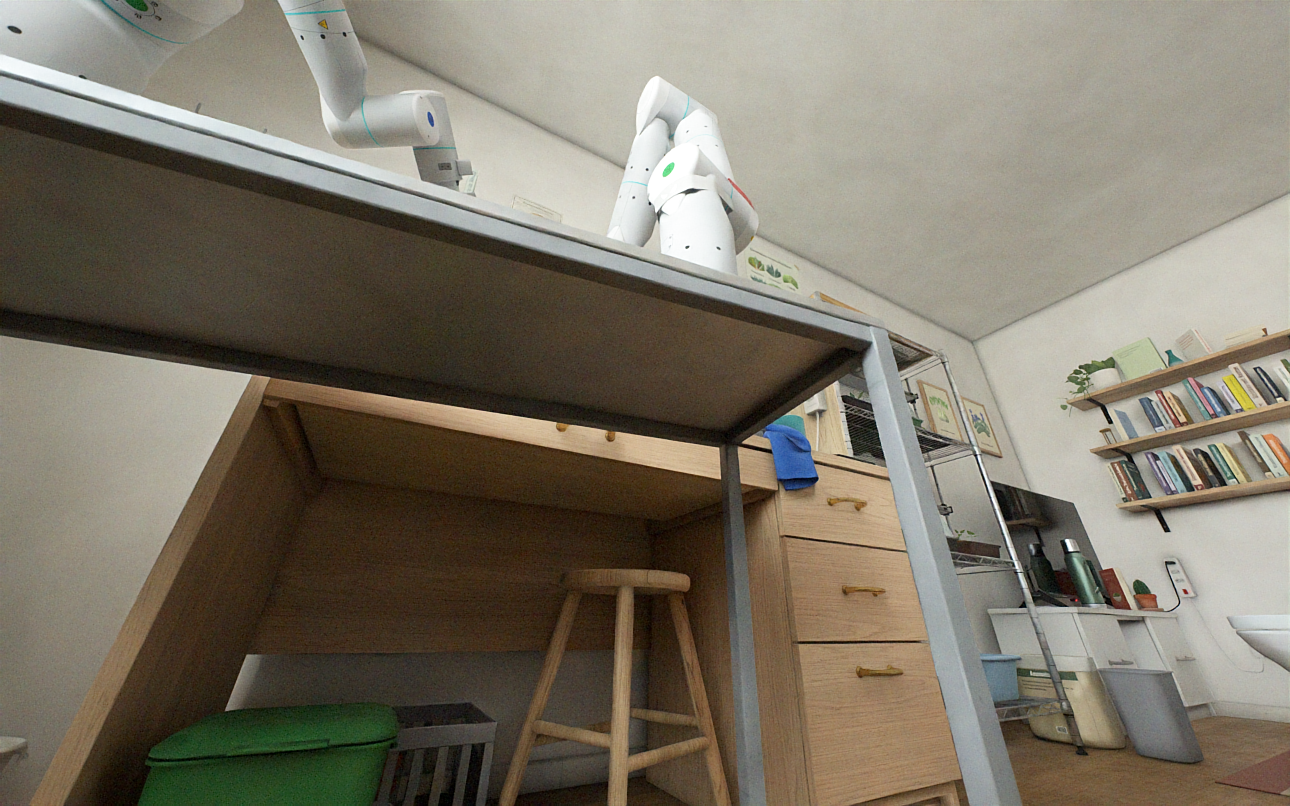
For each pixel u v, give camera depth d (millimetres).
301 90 1573
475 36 1796
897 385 486
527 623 1174
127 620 481
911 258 2847
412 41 1814
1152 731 1440
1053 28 1755
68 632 847
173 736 488
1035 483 3067
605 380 640
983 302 3222
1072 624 1887
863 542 1073
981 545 1708
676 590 976
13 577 842
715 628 1081
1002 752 336
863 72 1899
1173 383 2598
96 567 897
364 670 1029
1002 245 2744
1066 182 2356
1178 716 1436
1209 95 1968
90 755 438
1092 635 1871
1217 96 1972
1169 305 2702
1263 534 2208
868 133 2133
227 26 1535
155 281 463
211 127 324
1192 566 2378
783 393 656
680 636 956
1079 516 2710
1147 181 2346
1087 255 2811
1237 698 2158
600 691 1252
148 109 312
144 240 413
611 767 707
